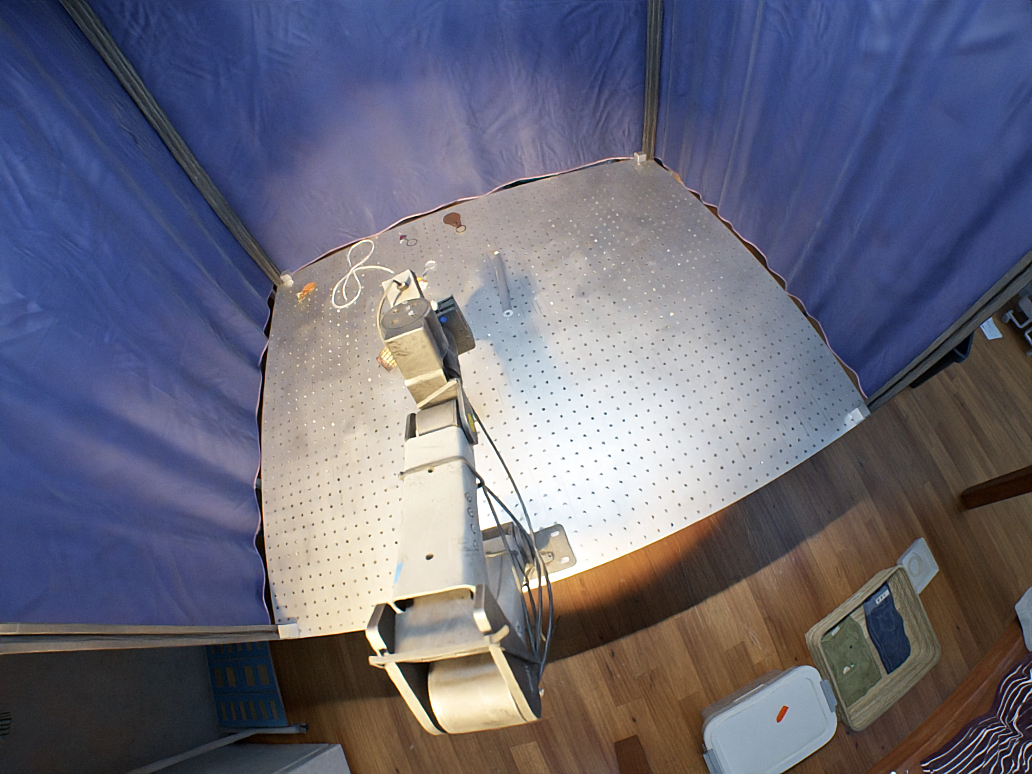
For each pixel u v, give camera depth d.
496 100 0.841
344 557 0.594
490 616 0.191
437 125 0.849
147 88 0.427
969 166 0.253
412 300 0.406
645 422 0.657
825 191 0.545
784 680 0.698
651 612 1.045
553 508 0.604
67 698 0.414
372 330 0.853
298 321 0.915
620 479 0.613
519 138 0.961
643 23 0.710
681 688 0.892
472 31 0.659
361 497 0.651
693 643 0.965
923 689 0.641
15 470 0.195
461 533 0.250
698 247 0.857
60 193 0.284
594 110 0.937
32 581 0.173
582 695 0.932
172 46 0.403
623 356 0.730
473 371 0.757
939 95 0.247
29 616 0.154
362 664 1.035
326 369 0.815
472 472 0.330
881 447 1.148
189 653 0.907
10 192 0.207
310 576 0.582
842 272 0.580
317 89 0.641
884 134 0.363
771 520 1.121
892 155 0.369
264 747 0.776
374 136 0.812
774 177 0.663
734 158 0.744
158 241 0.522
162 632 0.284
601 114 0.955
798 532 1.076
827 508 1.091
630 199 0.979
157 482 0.415
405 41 0.634
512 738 0.872
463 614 0.204
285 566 0.590
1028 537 0.744
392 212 1.027
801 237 0.663
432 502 0.283
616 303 0.797
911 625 0.763
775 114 0.561
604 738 0.841
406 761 0.835
